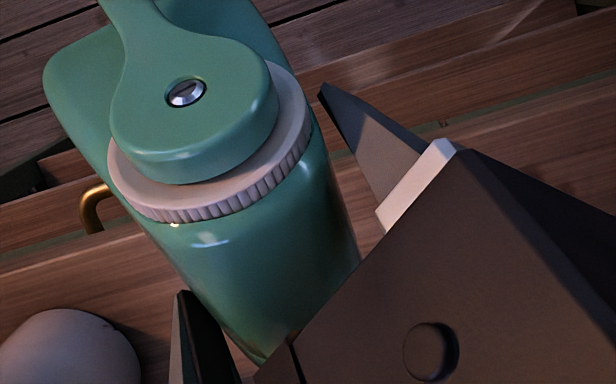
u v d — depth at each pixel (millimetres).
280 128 115
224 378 147
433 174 89
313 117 123
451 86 657
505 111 313
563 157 298
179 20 149
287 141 112
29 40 1196
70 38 1188
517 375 56
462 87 656
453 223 67
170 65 119
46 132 1260
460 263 65
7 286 352
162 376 365
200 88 113
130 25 128
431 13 1115
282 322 133
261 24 143
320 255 124
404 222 73
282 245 116
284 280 123
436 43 951
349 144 116
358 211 317
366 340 73
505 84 652
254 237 111
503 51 640
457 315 63
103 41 151
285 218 112
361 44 1144
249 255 114
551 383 53
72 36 1186
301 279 125
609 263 64
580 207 79
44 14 1176
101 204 742
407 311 69
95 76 143
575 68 640
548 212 66
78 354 319
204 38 121
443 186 69
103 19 1169
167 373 364
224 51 118
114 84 140
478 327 61
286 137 112
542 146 297
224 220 109
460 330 62
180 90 113
